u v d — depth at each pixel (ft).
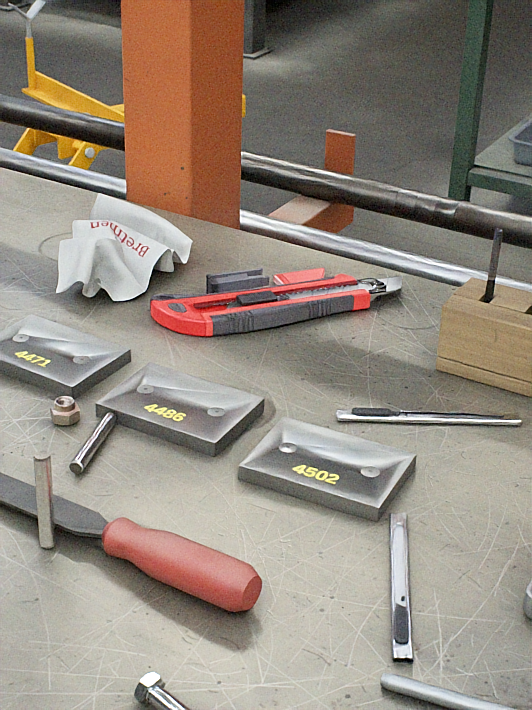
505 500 2.692
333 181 5.091
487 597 2.411
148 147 4.051
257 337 3.300
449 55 16.420
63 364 3.066
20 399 2.993
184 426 2.837
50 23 17.202
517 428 2.946
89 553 2.491
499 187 11.027
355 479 2.675
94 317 3.371
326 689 2.184
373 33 17.268
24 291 3.494
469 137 10.955
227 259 3.720
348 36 17.094
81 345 3.153
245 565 2.316
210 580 2.305
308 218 5.014
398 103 14.592
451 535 2.578
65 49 16.121
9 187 4.161
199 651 2.257
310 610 2.362
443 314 3.094
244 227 4.752
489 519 2.630
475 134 11.016
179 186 4.054
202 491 2.687
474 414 2.981
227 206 4.282
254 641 2.284
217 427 2.838
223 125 4.111
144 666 2.220
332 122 13.928
